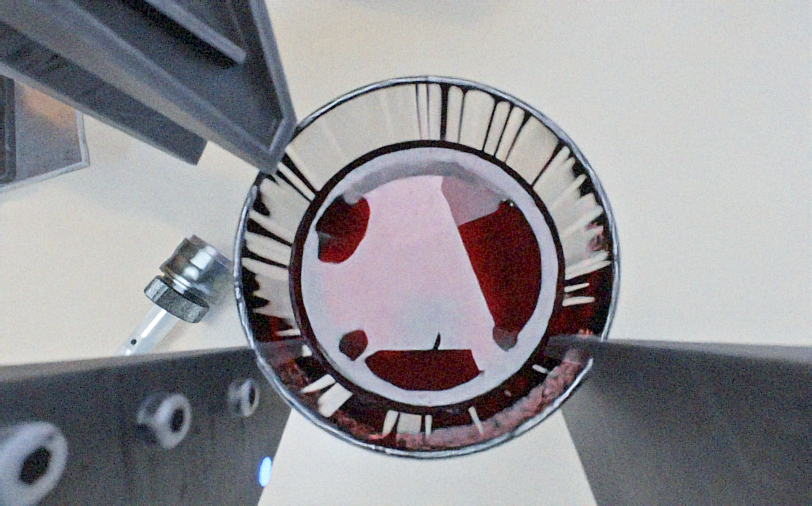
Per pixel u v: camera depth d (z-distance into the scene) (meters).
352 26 0.483
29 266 0.397
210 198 0.418
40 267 0.396
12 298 0.387
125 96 0.091
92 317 0.382
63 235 0.406
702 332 0.379
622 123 0.444
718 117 0.447
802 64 0.468
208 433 0.059
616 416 0.064
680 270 0.396
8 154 0.412
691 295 0.389
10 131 0.423
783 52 0.473
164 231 0.407
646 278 0.394
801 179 0.425
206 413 0.058
